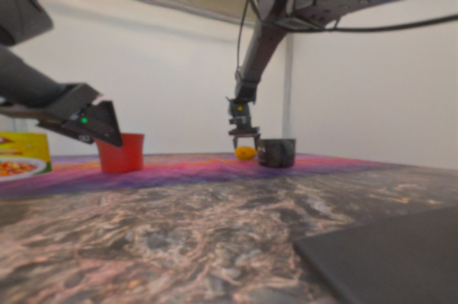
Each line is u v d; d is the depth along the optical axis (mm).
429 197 150
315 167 320
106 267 66
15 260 69
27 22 138
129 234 89
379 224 56
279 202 136
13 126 537
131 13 609
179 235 88
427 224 56
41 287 56
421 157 347
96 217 109
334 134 569
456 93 297
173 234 89
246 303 51
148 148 694
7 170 210
